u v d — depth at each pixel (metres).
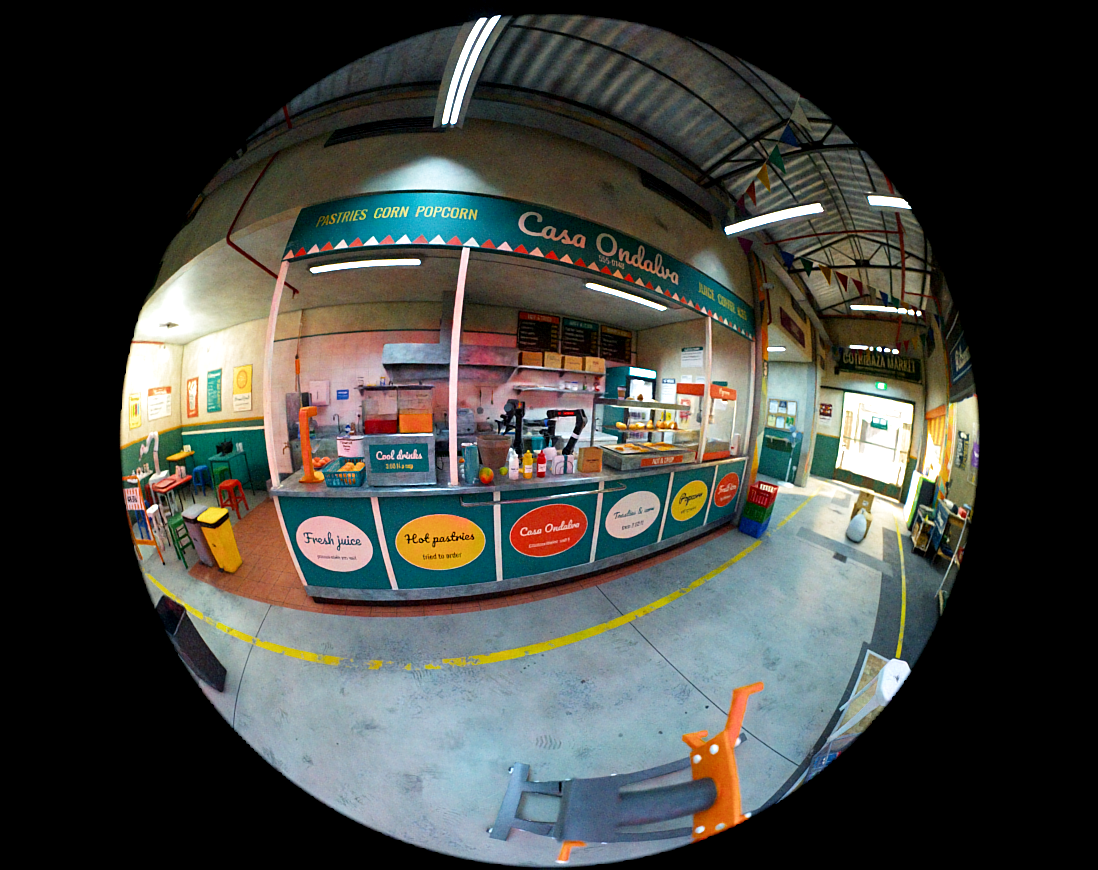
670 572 2.015
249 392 2.184
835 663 0.488
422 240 1.086
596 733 0.685
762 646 0.986
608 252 1.513
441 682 0.925
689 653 1.127
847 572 1.268
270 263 1.040
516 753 0.565
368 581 1.299
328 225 0.806
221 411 1.911
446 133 0.857
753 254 2.124
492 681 0.997
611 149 1.144
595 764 0.499
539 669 1.112
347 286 2.157
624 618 1.523
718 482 2.438
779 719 0.390
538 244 1.337
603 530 1.908
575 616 1.562
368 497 1.247
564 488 1.707
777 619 1.166
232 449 1.907
